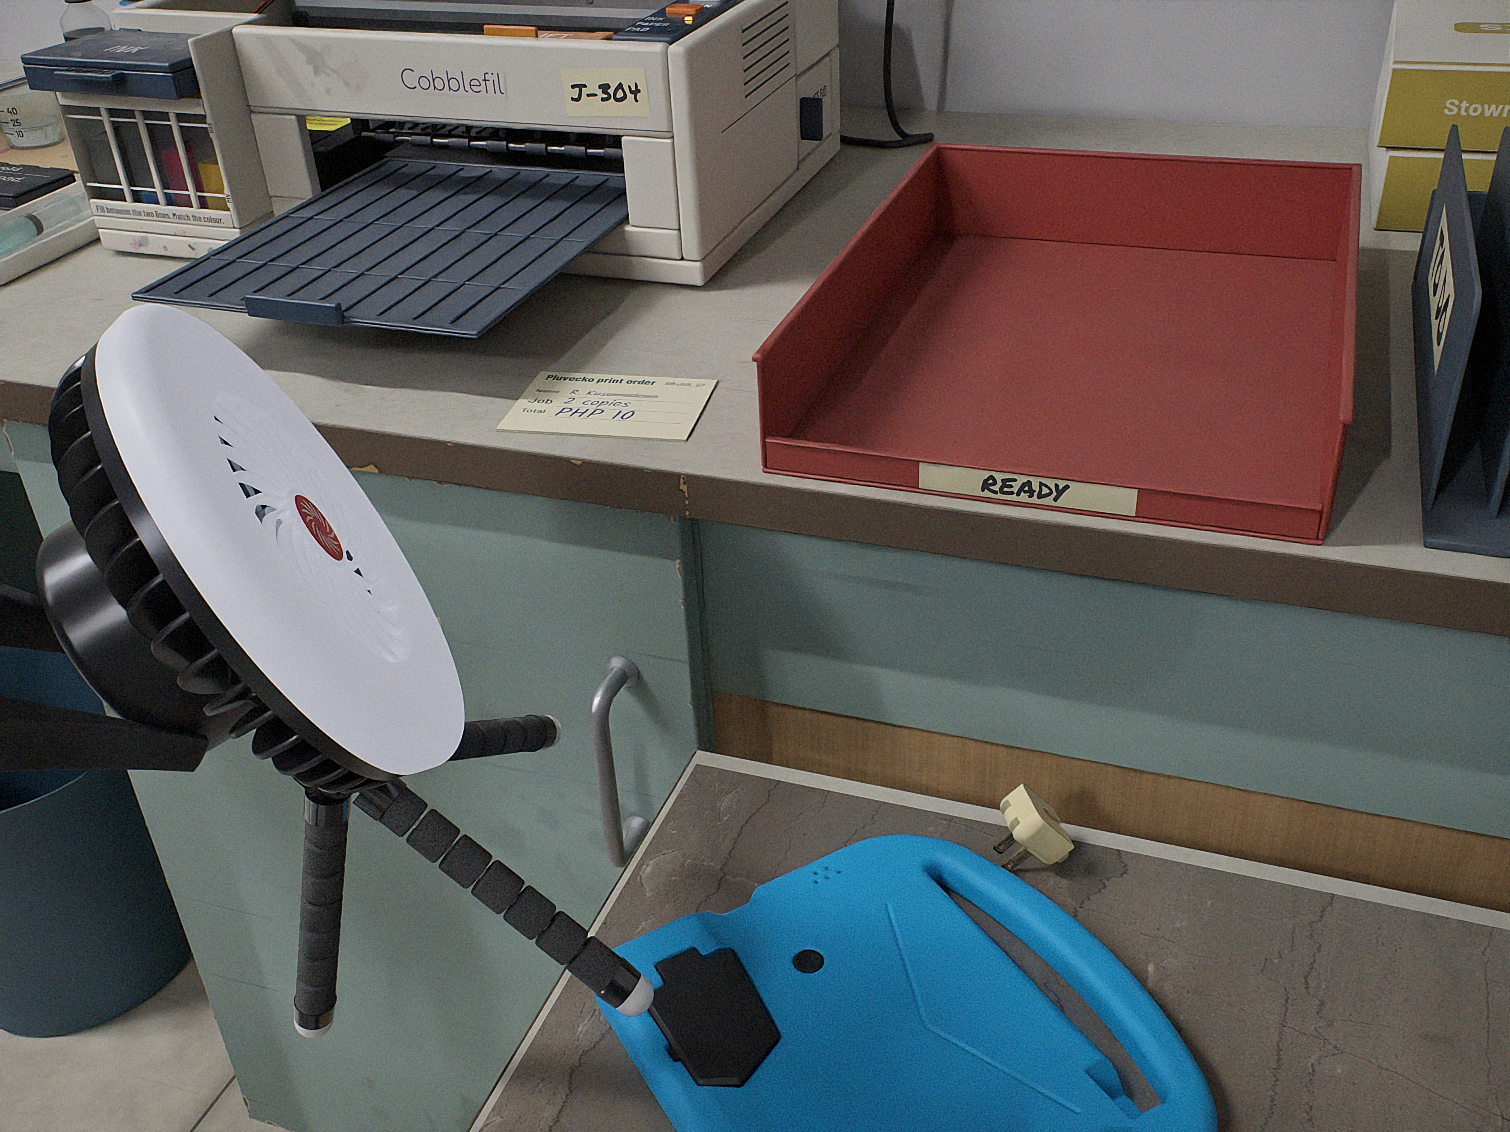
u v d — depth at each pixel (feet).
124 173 3.215
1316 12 3.664
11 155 4.062
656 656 2.622
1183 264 2.990
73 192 3.665
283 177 3.213
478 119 2.971
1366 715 2.261
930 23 3.994
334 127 3.499
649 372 2.681
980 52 3.989
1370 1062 1.948
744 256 3.178
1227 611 2.248
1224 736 2.370
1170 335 2.692
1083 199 3.070
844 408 2.495
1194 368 2.567
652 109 2.829
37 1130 4.388
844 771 2.701
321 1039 3.703
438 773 3.002
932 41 4.017
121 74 2.987
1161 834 2.524
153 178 3.190
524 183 3.223
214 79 3.044
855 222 3.333
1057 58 3.929
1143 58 3.856
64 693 4.910
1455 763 2.252
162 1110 4.424
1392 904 2.190
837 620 2.517
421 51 2.936
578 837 2.957
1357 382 2.511
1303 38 3.704
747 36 3.016
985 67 4.005
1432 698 2.207
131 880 4.537
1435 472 2.075
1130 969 2.098
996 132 3.889
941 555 2.374
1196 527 2.119
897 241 2.909
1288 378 2.515
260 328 2.944
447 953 3.323
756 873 2.295
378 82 3.007
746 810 2.421
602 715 2.581
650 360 2.727
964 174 3.129
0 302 3.126
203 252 3.248
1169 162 2.972
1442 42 3.092
